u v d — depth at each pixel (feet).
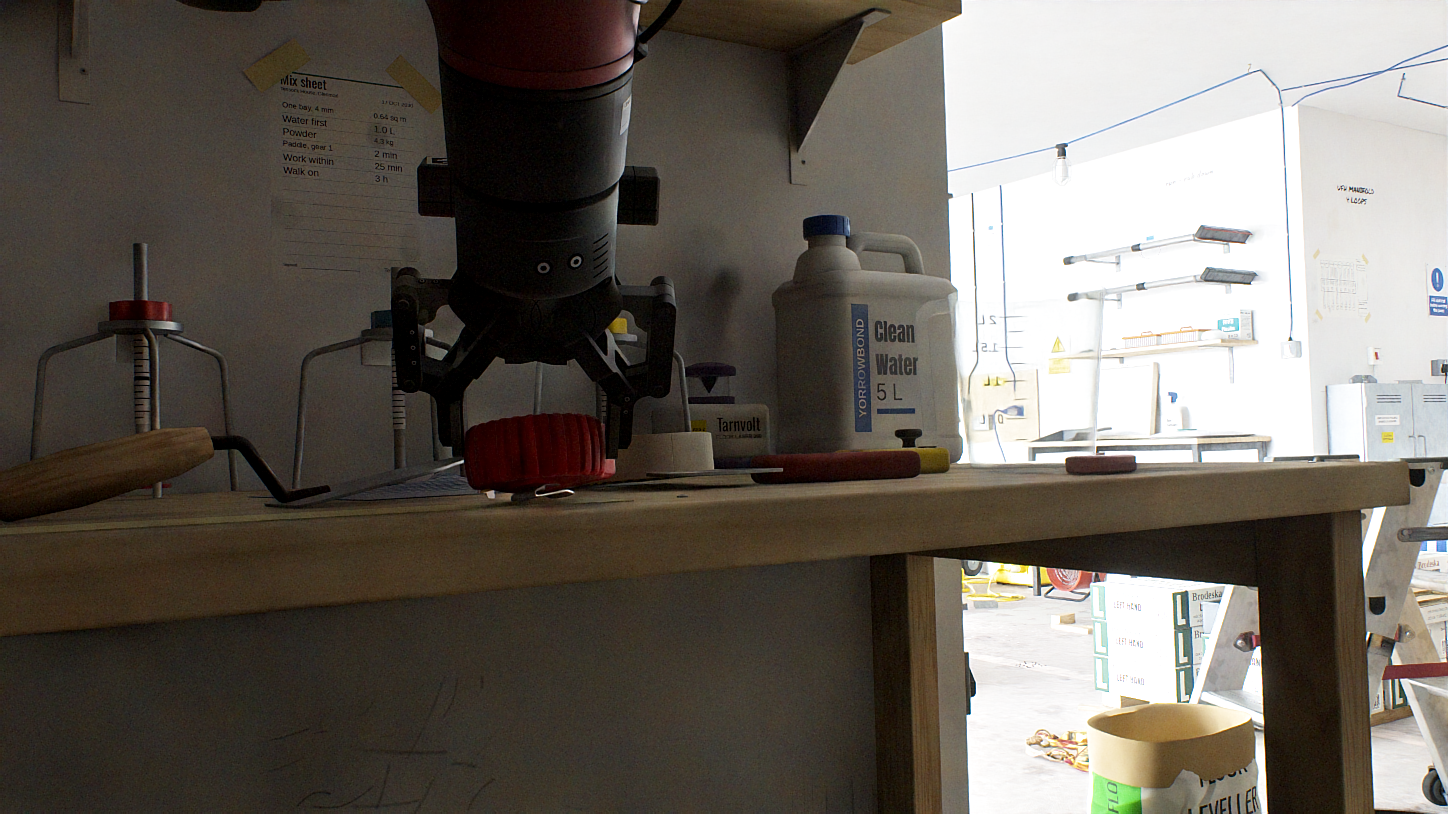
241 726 3.567
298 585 1.662
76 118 3.402
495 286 1.786
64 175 3.379
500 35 1.528
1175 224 20.038
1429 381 19.856
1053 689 12.827
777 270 4.681
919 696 4.617
